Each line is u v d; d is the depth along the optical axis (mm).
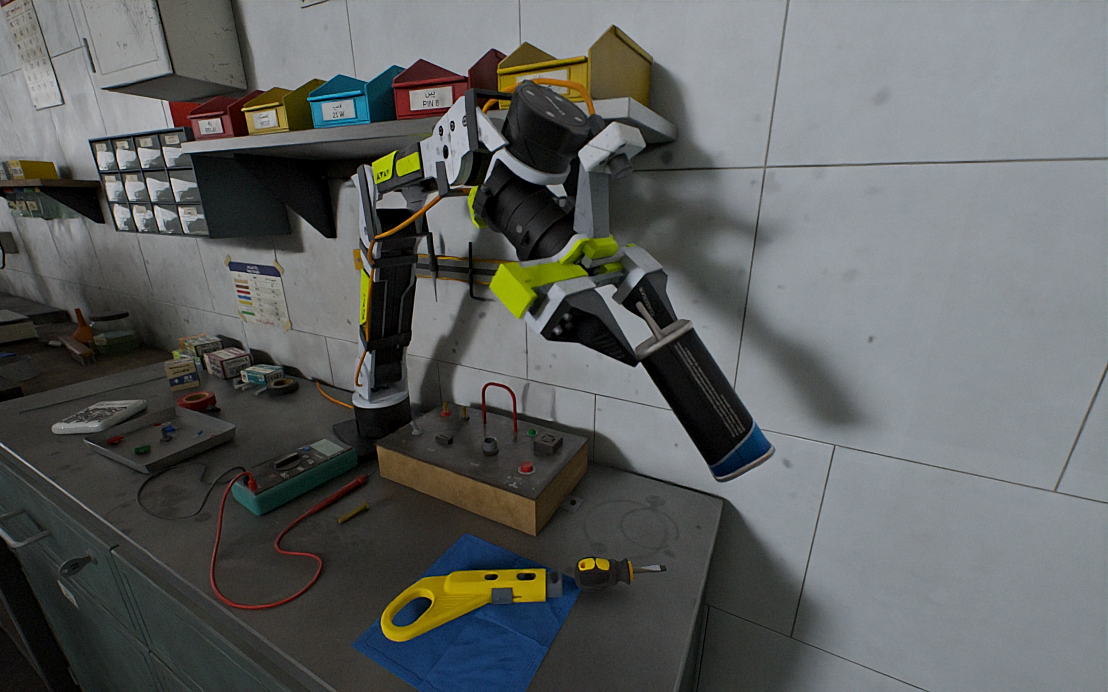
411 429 698
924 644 574
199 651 508
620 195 594
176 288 1246
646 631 439
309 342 1021
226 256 1078
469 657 412
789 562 628
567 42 570
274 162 761
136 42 784
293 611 458
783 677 686
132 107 1090
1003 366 459
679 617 454
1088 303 418
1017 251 430
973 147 424
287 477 619
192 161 769
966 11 401
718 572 687
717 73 504
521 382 763
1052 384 445
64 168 1365
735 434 298
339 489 651
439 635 432
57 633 1017
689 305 592
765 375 572
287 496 616
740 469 299
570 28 564
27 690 1221
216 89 875
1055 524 476
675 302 600
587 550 540
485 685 388
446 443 656
